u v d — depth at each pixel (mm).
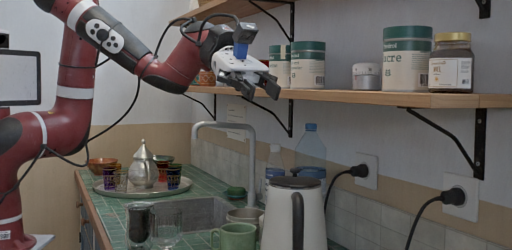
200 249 1277
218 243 1327
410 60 879
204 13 1858
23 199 2339
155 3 2540
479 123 910
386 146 1162
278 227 1053
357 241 1255
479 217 918
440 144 1006
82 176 2246
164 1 2558
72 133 1405
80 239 2375
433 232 1012
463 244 941
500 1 872
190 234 1403
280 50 1325
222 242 1181
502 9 869
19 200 1377
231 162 2075
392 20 1139
